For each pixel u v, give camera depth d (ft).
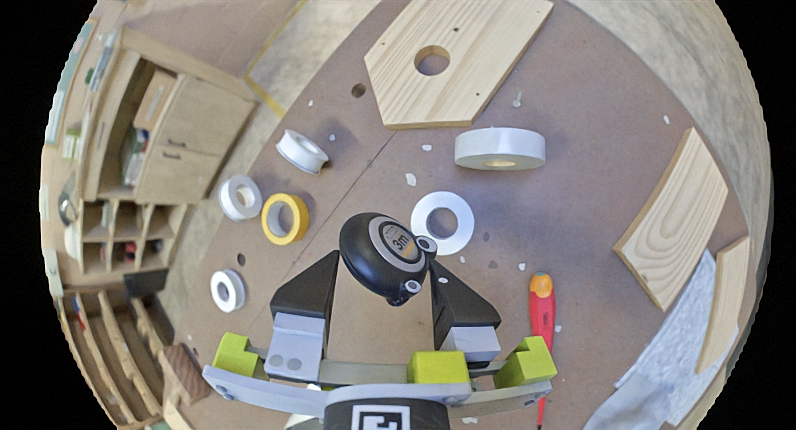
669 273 0.603
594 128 0.751
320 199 0.984
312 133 1.006
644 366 0.632
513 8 0.766
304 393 0.283
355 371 0.329
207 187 4.791
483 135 0.614
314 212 0.989
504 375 0.378
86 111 1.790
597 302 0.726
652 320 0.656
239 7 3.633
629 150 0.715
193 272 5.035
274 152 1.051
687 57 2.573
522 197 0.809
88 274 2.597
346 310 0.943
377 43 0.886
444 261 0.863
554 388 0.740
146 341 4.489
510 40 0.769
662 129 0.674
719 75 2.240
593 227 0.745
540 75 0.801
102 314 3.597
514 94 0.823
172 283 5.337
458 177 0.862
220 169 4.821
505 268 0.813
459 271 0.849
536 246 0.791
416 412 0.260
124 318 4.613
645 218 0.643
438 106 0.823
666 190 0.621
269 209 0.971
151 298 5.794
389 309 0.902
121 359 3.003
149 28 2.368
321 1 4.407
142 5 1.889
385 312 0.906
